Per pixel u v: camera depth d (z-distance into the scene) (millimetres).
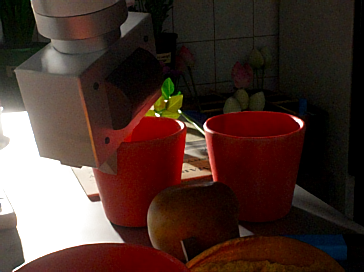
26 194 700
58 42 475
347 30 2222
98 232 588
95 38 469
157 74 515
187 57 2543
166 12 2471
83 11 446
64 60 467
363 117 2253
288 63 2688
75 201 671
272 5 2727
